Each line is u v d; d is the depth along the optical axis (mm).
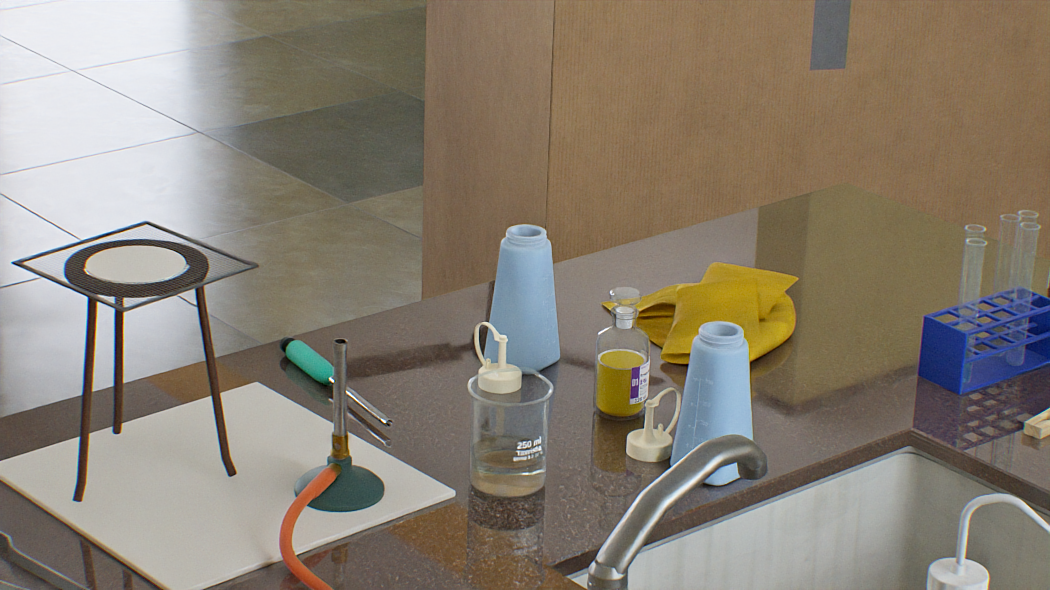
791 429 2357
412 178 5668
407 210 5471
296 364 2444
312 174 5669
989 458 2314
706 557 2233
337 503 2151
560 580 2065
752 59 3821
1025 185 4029
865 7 3836
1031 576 2297
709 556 2236
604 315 2603
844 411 2400
